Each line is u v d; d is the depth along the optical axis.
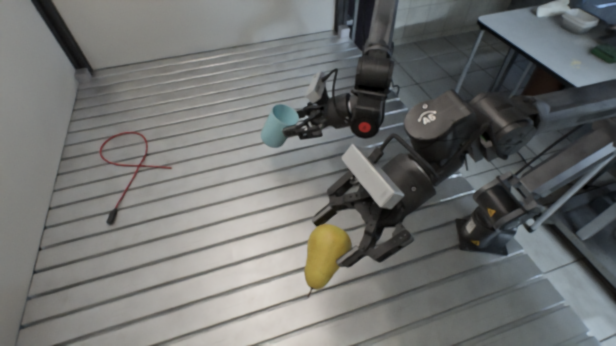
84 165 0.878
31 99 0.828
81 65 1.119
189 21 1.158
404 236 0.405
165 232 0.741
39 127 0.832
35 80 0.867
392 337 0.593
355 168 0.397
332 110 0.697
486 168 1.892
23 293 0.642
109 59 1.170
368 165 0.384
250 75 1.147
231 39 1.254
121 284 0.663
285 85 1.105
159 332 0.603
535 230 1.623
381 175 0.374
